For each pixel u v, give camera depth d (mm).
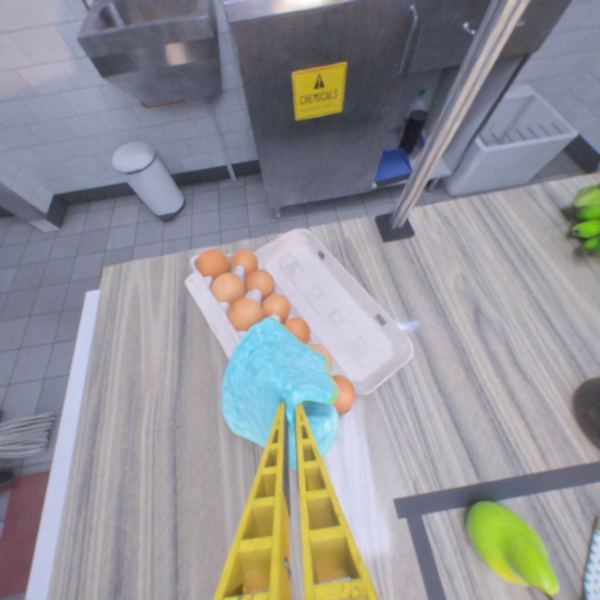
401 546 266
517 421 305
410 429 309
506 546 222
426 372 335
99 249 1497
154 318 398
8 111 1150
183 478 305
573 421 300
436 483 285
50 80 1073
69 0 883
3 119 1175
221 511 289
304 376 174
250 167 1619
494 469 287
